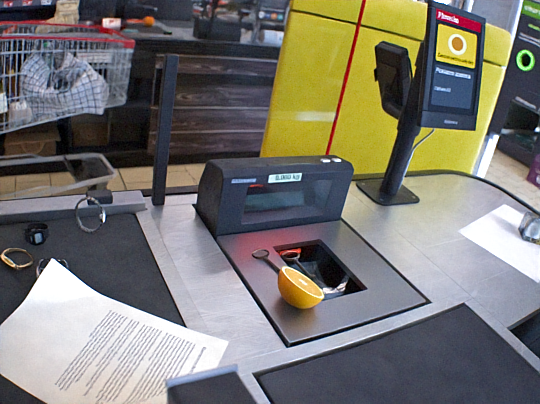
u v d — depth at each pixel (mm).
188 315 635
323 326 664
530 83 4297
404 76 1040
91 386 485
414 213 1060
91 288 639
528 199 3622
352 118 1607
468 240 988
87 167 2336
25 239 689
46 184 2400
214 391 343
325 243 872
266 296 703
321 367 589
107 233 769
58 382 474
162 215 853
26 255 666
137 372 523
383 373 594
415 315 720
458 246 955
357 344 653
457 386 584
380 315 707
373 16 1442
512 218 1148
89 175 2465
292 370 576
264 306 682
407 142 1047
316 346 624
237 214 829
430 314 728
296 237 873
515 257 955
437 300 767
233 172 789
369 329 673
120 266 699
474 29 903
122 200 838
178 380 343
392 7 1421
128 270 695
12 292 585
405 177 1253
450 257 907
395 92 1083
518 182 3967
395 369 604
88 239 742
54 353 512
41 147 2387
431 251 916
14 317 544
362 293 752
